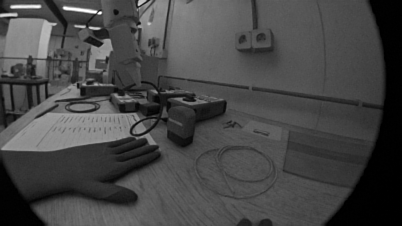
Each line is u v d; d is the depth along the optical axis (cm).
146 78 79.1
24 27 82.5
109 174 9.9
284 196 7.5
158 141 21.7
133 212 6.7
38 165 5.5
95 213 5.1
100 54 158.8
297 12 28.5
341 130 16.2
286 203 6.4
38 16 285.3
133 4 23.2
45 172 5.4
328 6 18.3
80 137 16.3
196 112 32.0
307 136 20.5
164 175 13.0
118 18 21.2
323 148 13.6
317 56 24.8
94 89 46.3
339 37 17.5
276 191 8.7
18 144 6.1
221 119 37.5
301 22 28.0
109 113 31.6
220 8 57.7
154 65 81.8
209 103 36.3
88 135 17.8
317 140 17.3
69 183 6.1
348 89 15.8
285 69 34.3
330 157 10.1
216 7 59.9
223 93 56.2
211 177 13.0
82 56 547.1
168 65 98.7
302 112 28.6
